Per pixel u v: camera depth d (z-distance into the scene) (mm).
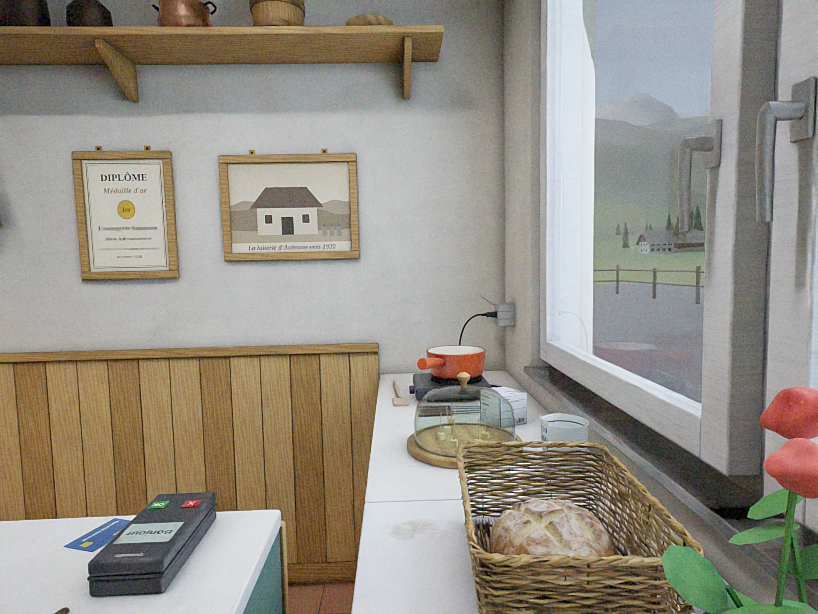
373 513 918
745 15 688
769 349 650
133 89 1950
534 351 1700
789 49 609
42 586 668
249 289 2059
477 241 2064
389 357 2095
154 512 760
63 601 637
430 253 2064
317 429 2099
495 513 908
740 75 695
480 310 2088
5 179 2003
